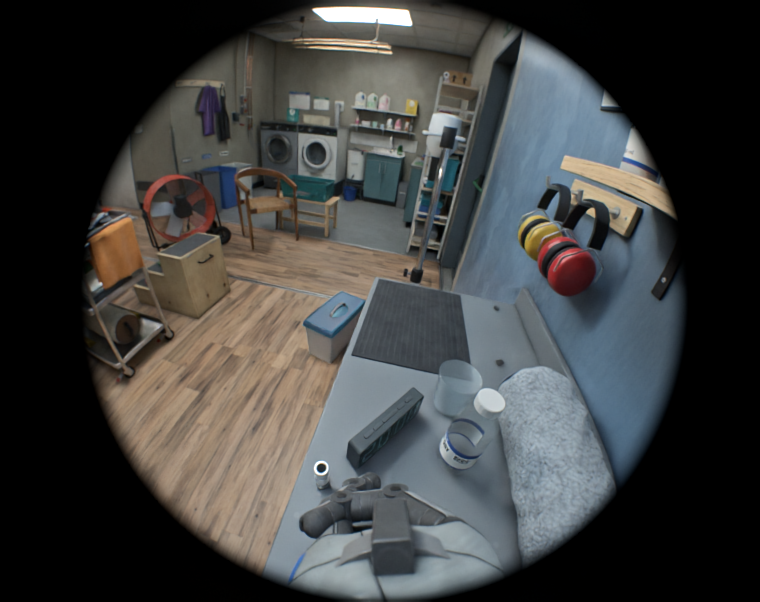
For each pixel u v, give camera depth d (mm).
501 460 433
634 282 411
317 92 4556
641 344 372
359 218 4153
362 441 375
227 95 3516
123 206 3480
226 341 1697
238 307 1997
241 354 1630
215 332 1746
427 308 783
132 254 1129
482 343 689
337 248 3120
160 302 1805
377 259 3025
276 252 2828
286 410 1370
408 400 443
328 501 149
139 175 3162
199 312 1820
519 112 1183
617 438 371
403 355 610
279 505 998
